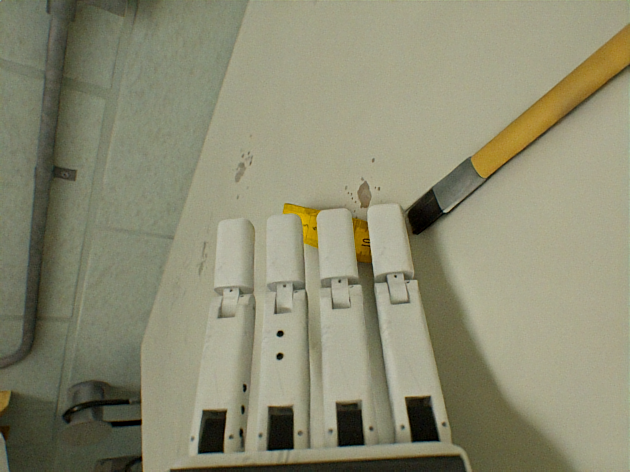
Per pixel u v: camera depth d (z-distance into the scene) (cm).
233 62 47.5
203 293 44.3
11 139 47.2
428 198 16.4
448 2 17.8
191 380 43.5
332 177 24.2
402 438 10.8
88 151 51.0
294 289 14.8
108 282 64.6
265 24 39.3
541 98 12.6
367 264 20.1
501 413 12.9
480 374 13.8
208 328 13.5
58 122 47.7
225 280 14.5
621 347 10.4
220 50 48.8
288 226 15.2
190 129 53.6
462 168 14.9
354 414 11.4
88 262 61.3
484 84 15.4
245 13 46.2
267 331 13.1
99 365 75.9
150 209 59.1
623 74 11.2
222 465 10.0
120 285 65.8
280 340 12.9
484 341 13.8
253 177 35.9
